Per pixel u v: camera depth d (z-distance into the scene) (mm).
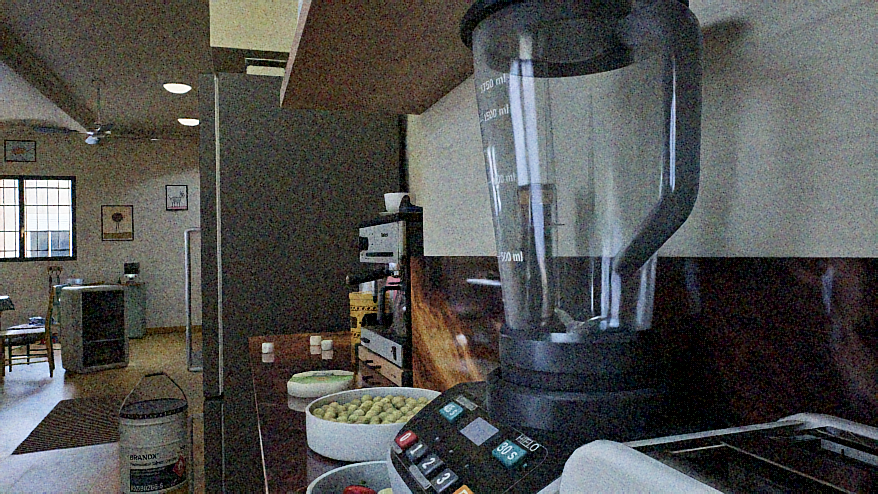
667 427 371
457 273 896
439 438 426
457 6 632
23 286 8688
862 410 316
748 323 386
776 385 366
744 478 255
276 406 1072
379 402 922
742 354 391
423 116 1114
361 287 1999
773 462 241
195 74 6375
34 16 4764
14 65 5424
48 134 8795
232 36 2342
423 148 1117
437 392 937
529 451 350
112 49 5557
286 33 2405
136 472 2971
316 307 2153
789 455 248
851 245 341
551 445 344
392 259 1248
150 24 4978
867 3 330
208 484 2032
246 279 2082
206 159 2050
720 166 432
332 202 2178
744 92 411
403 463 420
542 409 373
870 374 312
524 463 342
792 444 275
